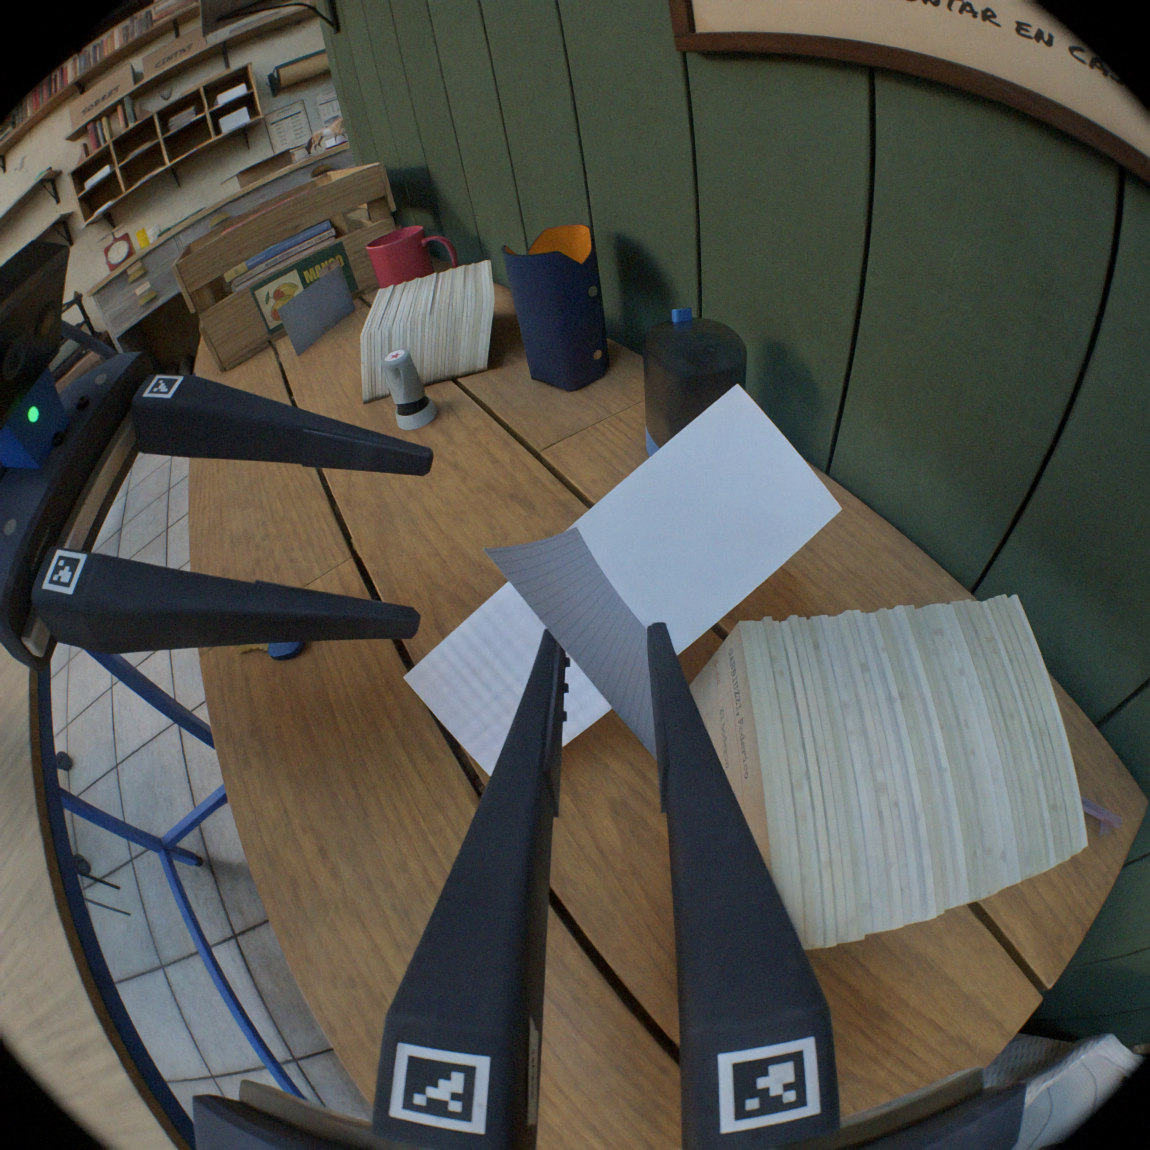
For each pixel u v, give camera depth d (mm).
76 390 116
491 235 585
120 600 102
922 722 173
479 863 79
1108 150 53
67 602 93
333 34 515
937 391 242
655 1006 181
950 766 159
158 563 1398
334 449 171
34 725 269
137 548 1476
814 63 155
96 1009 127
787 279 290
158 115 1062
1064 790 138
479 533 360
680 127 265
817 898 144
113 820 604
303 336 604
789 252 274
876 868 145
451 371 484
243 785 264
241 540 395
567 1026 179
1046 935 147
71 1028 103
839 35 122
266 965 686
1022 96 72
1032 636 182
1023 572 241
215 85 1162
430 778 261
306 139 1812
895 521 325
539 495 374
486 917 70
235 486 446
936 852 142
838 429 338
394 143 641
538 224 487
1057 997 255
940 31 77
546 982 193
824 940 134
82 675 1157
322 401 512
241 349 639
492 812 89
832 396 318
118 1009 149
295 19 1116
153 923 711
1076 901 150
